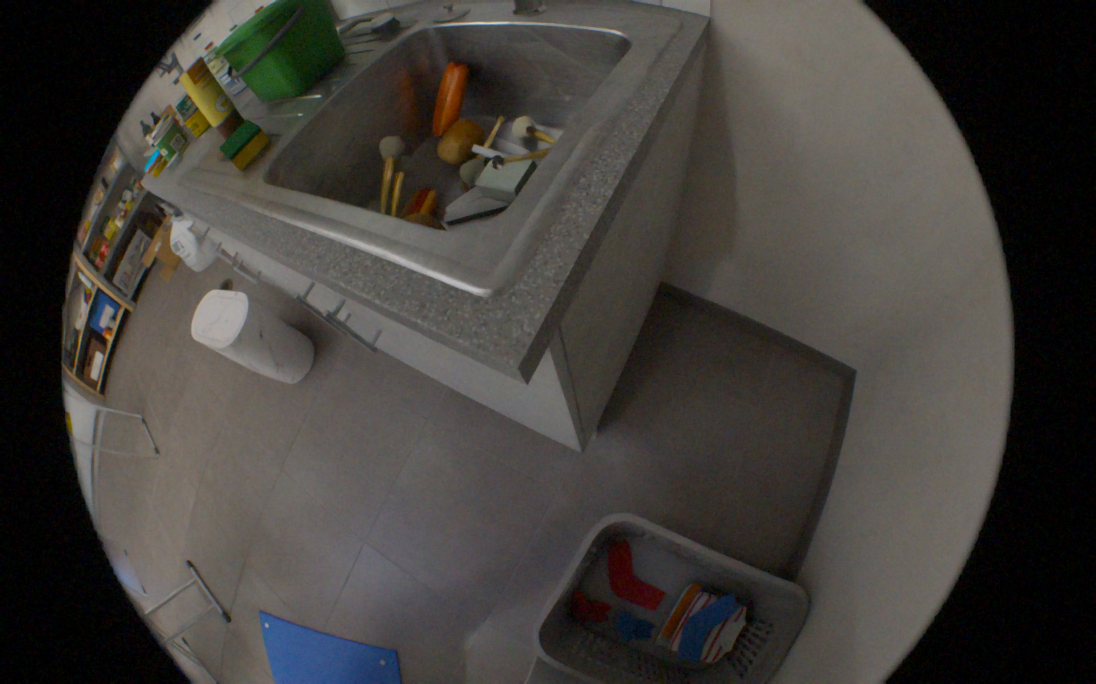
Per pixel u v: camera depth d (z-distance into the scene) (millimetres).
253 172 403
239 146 397
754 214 749
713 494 1003
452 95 566
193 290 1699
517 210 292
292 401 1309
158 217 2046
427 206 546
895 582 398
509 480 1106
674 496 1020
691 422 1086
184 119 490
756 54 426
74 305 1190
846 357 962
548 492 1078
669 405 1114
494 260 278
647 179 395
